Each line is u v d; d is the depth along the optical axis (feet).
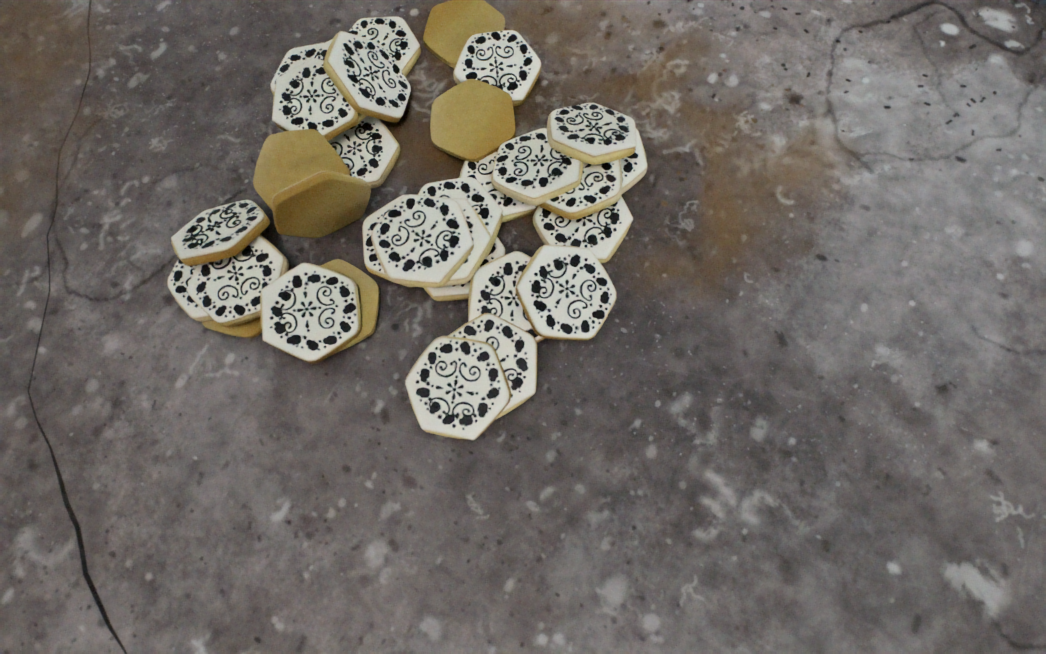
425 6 1.658
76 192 1.520
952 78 1.478
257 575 1.203
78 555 1.238
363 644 1.152
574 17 1.615
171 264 1.442
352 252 1.426
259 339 1.369
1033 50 1.490
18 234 1.489
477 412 1.221
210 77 1.619
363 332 1.327
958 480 1.188
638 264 1.372
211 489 1.266
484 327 1.265
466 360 1.238
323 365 1.340
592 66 1.559
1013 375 1.244
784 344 1.294
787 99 1.487
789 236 1.373
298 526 1.230
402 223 1.289
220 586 1.201
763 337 1.302
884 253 1.345
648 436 1.248
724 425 1.247
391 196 1.467
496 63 1.508
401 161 1.498
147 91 1.613
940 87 1.472
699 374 1.283
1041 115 1.431
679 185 1.431
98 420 1.328
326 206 1.297
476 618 1.154
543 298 1.273
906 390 1.249
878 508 1.180
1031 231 1.339
